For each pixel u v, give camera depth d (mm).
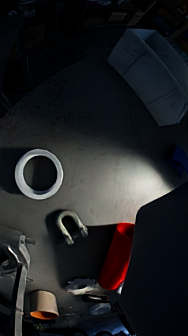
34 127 207
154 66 179
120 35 1180
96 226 255
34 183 211
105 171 256
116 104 259
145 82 229
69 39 956
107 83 250
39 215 215
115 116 259
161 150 308
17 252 173
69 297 237
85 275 251
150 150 294
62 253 231
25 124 201
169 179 324
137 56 182
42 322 181
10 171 195
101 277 223
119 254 206
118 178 267
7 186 193
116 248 215
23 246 194
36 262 210
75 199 238
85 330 1212
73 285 235
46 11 399
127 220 281
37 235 213
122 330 1804
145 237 59
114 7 607
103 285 211
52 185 223
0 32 143
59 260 229
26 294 192
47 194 197
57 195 226
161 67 170
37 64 885
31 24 466
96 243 257
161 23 1041
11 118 190
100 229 258
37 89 202
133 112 275
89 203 248
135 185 283
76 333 954
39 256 213
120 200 271
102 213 258
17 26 176
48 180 220
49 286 218
